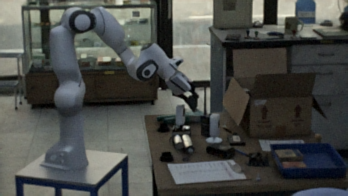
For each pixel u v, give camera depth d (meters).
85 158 3.163
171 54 6.952
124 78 6.408
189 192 2.692
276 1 7.023
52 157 3.144
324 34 4.873
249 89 3.617
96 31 3.074
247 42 4.755
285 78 3.148
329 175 2.769
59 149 3.127
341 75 4.897
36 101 6.357
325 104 4.907
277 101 3.231
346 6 6.623
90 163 3.196
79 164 3.134
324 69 4.872
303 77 3.157
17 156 5.182
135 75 3.184
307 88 3.209
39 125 5.916
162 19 6.838
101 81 6.392
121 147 5.367
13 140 5.538
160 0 6.798
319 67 4.865
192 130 3.376
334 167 2.753
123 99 6.436
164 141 3.219
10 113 6.264
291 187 2.732
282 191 2.776
